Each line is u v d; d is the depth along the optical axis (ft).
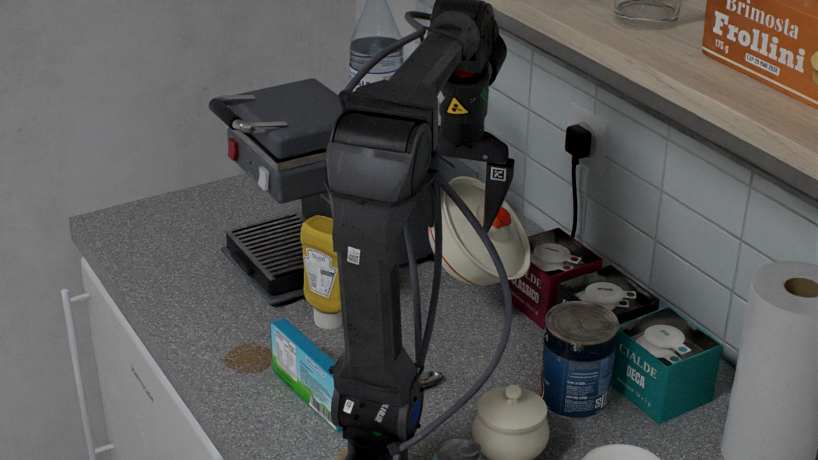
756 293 4.129
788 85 3.701
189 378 4.877
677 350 4.702
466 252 4.813
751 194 4.718
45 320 7.027
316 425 4.639
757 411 4.261
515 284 5.348
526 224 6.064
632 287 5.093
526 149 6.021
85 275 6.005
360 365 3.864
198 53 6.824
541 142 5.892
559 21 4.249
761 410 4.248
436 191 3.719
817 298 4.096
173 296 5.409
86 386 7.386
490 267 4.885
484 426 4.360
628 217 5.442
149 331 5.162
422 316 5.319
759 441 4.307
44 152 6.567
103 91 6.604
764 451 4.316
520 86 5.928
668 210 5.187
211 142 7.126
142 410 5.649
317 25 7.170
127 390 5.823
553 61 5.634
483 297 5.465
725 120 3.643
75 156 6.681
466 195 5.003
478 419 4.401
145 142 6.886
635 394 4.765
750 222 4.762
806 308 4.041
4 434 7.205
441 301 5.429
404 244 5.574
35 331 7.021
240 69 7.018
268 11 6.950
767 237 4.698
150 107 6.807
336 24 7.238
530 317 5.310
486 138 4.586
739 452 4.394
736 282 4.920
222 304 5.363
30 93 6.373
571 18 4.277
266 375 4.911
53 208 6.744
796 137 3.445
